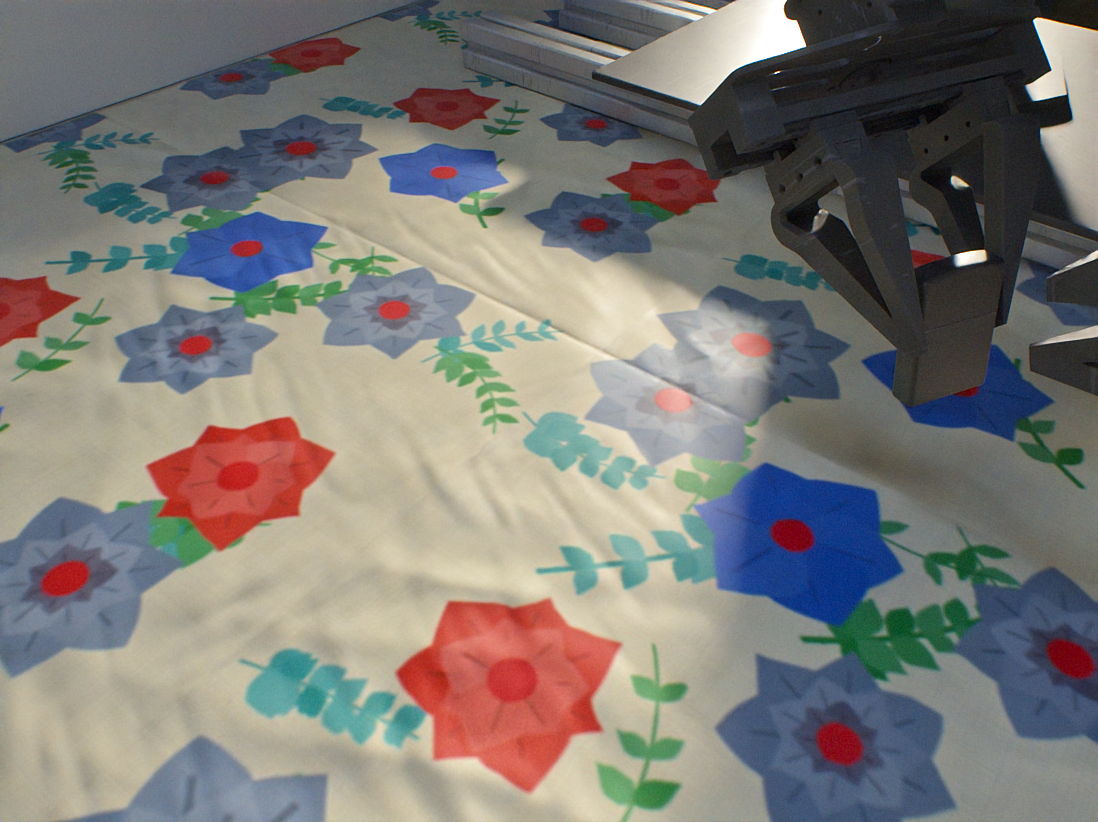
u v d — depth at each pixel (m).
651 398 0.477
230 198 0.618
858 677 0.356
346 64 0.803
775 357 0.508
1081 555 0.407
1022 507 0.428
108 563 0.383
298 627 0.363
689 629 0.369
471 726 0.334
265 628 0.362
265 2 0.794
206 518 0.404
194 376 0.477
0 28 0.635
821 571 0.395
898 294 0.334
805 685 0.352
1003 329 0.536
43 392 0.463
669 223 0.615
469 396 0.473
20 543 0.390
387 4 0.905
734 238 0.603
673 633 0.368
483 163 0.670
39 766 0.317
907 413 0.476
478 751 0.327
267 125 0.705
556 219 0.613
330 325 0.514
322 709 0.337
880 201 0.324
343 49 0.829
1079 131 0.639
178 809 0.307
